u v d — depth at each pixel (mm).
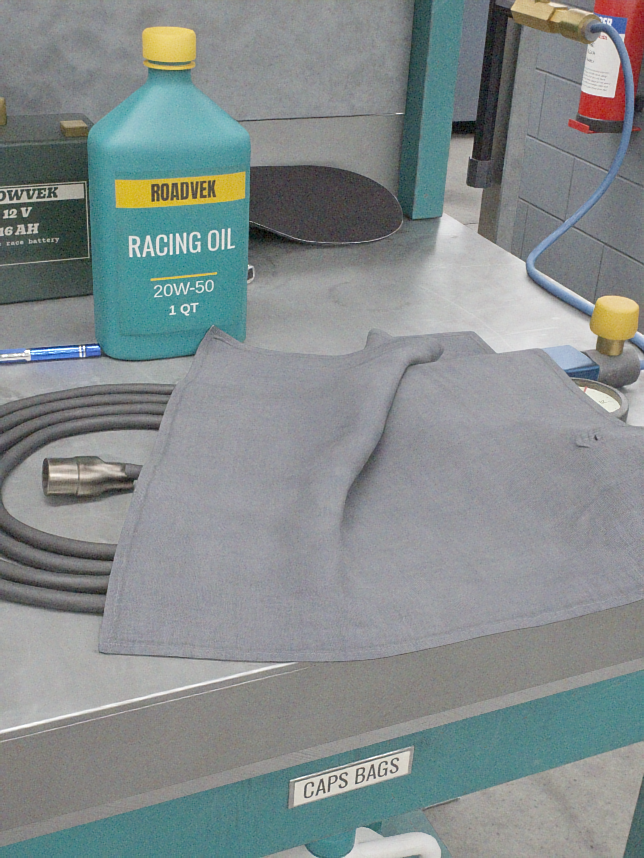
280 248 1081
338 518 624
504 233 1292
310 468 680
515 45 1201
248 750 570
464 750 709
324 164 1151
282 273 1022
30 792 525
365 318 941
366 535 653
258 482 682
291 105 1100
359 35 1096
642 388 850
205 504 656
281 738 576
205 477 685
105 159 773
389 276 1030
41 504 666
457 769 715
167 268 815
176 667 546
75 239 923
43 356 831
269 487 676
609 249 3356
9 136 883
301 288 993
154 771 551
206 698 543
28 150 877
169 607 574
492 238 1295
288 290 987
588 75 3059
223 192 807
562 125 3475
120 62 1017
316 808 678
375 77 1122
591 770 1759
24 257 913
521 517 673
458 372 782
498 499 685
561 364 807
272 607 586
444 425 717
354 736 624
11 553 611
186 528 633
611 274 3364
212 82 1059
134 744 538
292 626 575
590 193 3399
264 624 576
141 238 798
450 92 1128
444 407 739
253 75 1071
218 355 853
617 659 658
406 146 1165
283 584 595
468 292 1006
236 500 663
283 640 566
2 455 713
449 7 1088
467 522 671
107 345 839
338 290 993
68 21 984
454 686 611
